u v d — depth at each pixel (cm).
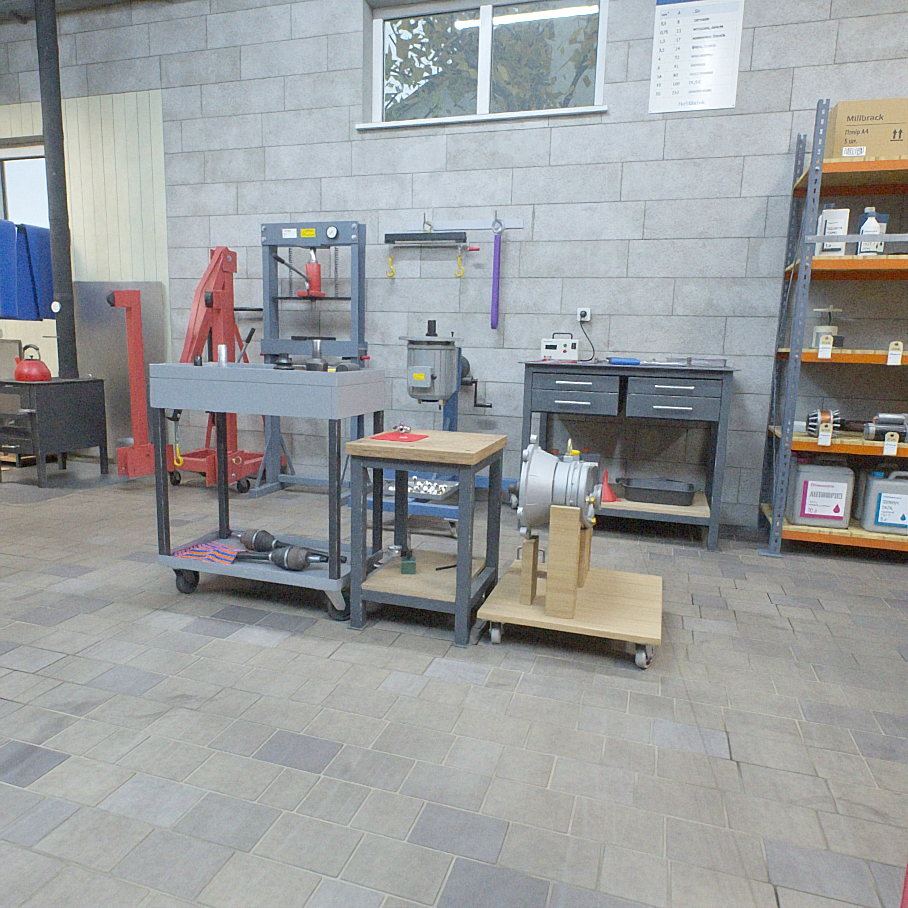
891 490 300.7
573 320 378.2
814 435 306.8
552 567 201.1
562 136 365.7
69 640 207.2
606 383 321.8
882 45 316.7
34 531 319.6
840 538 305.9
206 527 334.5
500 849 126.3
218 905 112.0
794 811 139.1
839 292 336.9
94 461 497.6
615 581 235.7
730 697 184.2
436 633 219.7
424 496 333.9
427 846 126.6
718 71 338.3
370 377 230.7
